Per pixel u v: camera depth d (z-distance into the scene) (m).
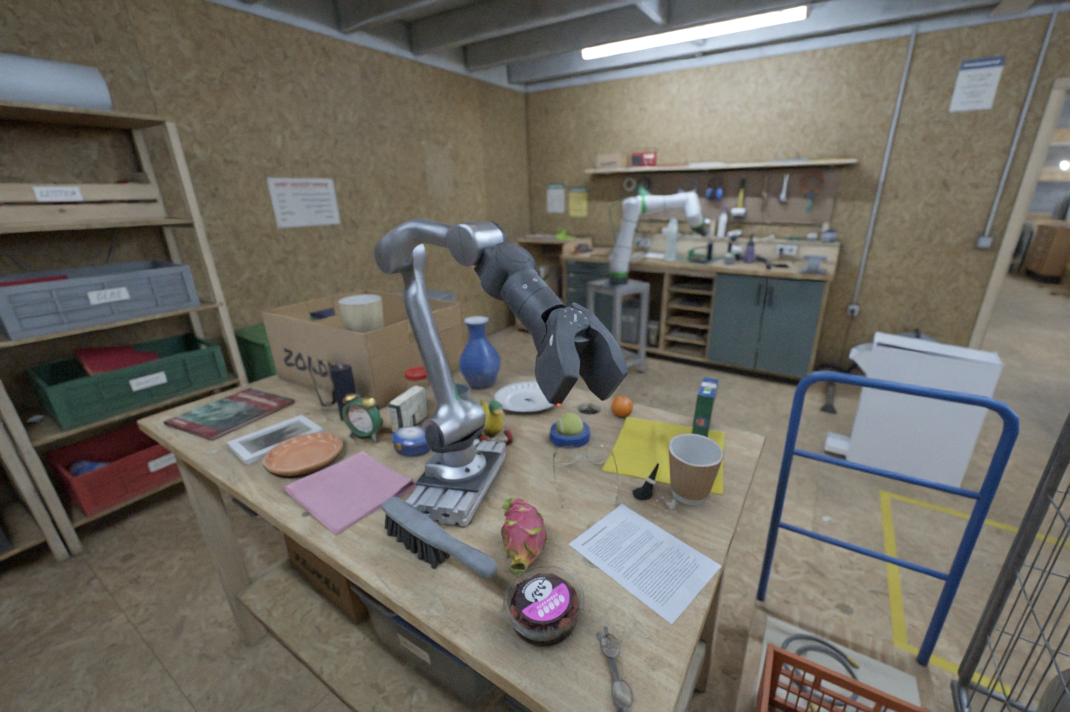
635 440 1.086
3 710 1.318
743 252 3.745
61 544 1.844
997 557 1.816
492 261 0.641
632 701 0.533
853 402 3.136
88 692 1.363
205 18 2.293
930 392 1.042
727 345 3.532
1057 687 0.949
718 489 0.905
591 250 4.244
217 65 2.367
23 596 1.694
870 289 3.463
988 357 2.044
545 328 0.589
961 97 2.888
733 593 1.669
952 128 2.954
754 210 3.709
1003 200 2.928
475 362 1.322
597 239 4.586
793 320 3.220
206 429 1.140
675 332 3.880
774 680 1.125
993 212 2.956
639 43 3.016
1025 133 2.787
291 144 2.742
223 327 2.216
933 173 3.070
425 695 1.127
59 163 1.957
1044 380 3.451
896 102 3.063
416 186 3.583
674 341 4.142
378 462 1.000
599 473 0.963
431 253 3.834
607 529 0.800
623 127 4.104
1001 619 1.557
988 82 2.805
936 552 1.845
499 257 0.629
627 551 0.753
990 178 2.929
